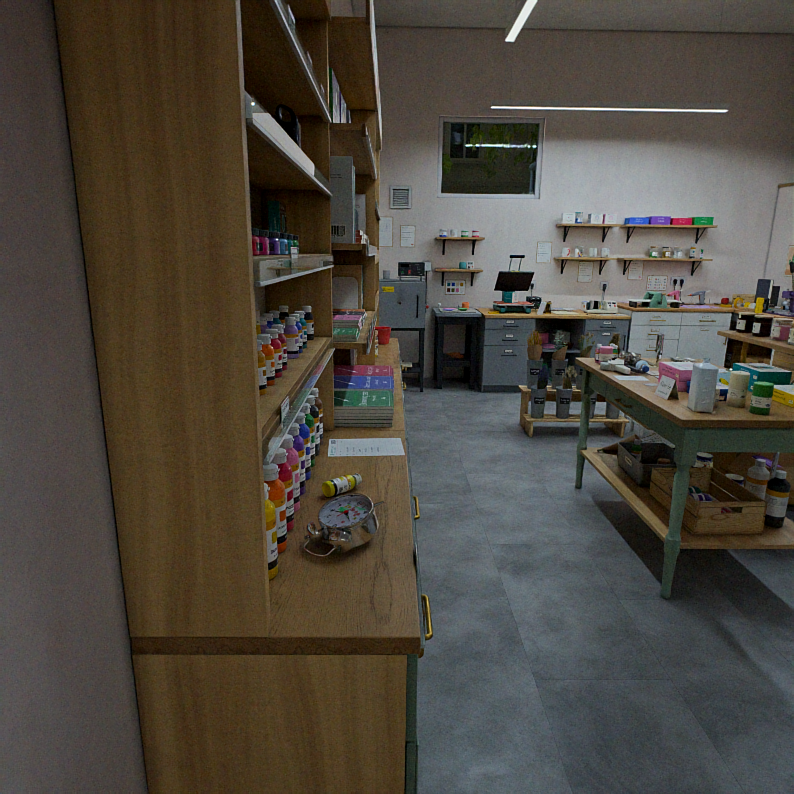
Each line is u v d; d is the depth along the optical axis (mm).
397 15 5418
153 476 764
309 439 1378
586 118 5909
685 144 5983
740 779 1586
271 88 1298
